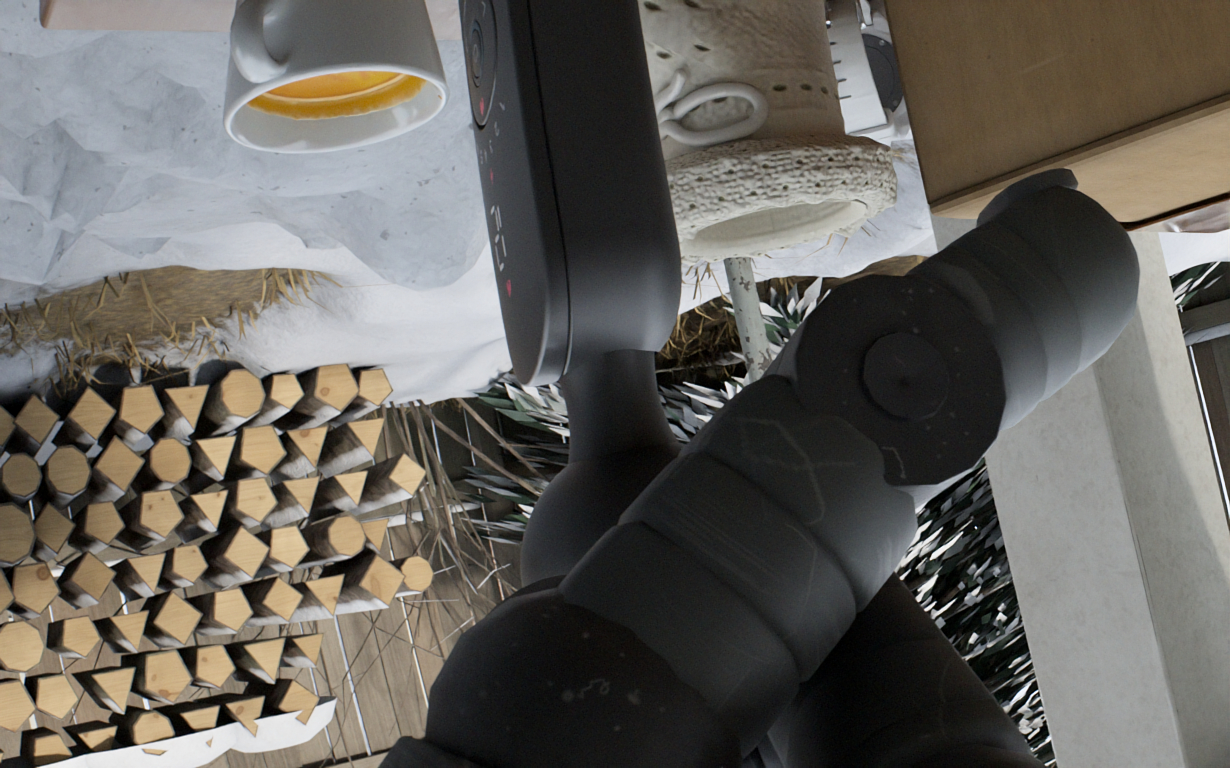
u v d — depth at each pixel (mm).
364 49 287
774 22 356
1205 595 671
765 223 393
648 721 76
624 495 205
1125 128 216
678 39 337
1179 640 645
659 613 80
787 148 336
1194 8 208
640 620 80
